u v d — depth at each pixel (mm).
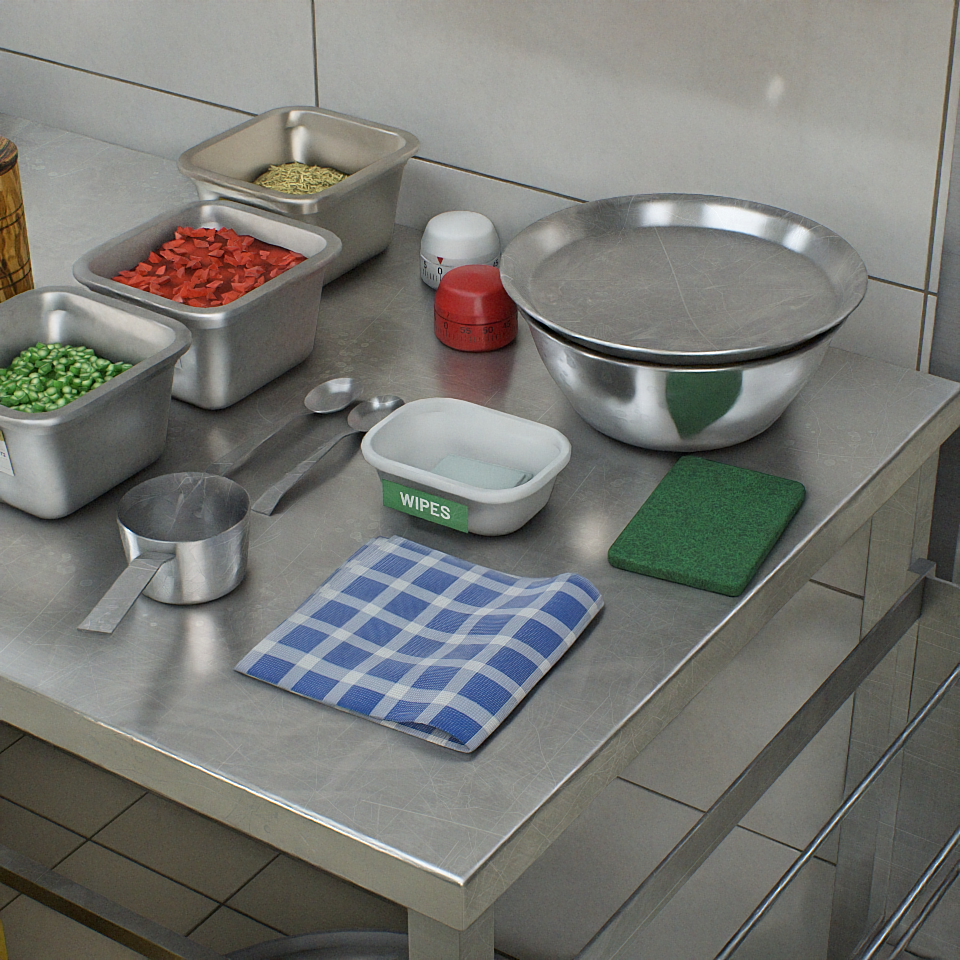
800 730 1638
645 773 2166
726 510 1564
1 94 2263
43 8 2174
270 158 1967
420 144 1980
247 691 1403
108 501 1599
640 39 1802
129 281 1703
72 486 1561
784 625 1986
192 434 1681
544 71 1870
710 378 1566
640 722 1393
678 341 1591
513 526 1545
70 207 2038
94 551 1542
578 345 1672
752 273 1685
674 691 1425
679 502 1574
